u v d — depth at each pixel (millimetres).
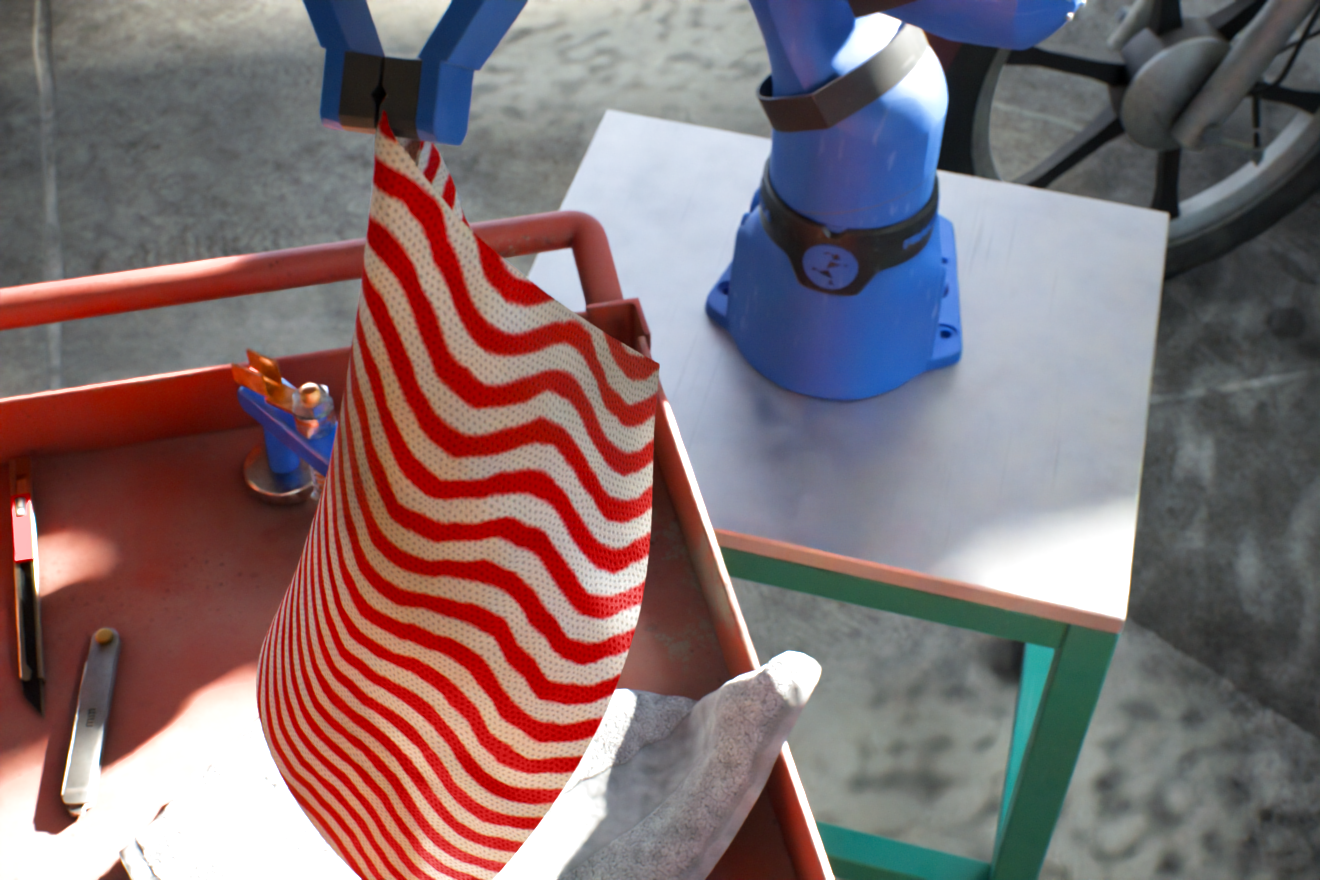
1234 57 1881
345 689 528
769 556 1188
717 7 2587
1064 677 1192
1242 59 1875
